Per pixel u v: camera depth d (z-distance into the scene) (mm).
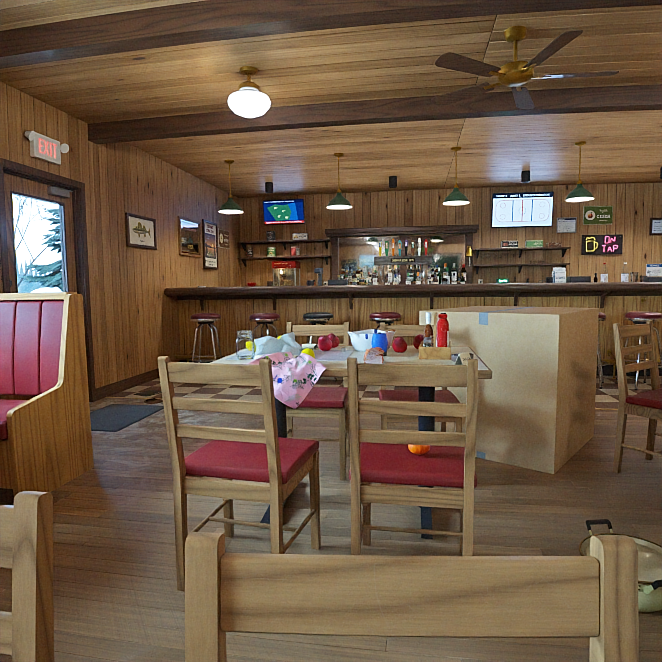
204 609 435
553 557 435
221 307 6467
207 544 439
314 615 435
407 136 5307
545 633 423
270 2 2633
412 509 2398
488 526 2209
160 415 4250
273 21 2640
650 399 2599
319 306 6257
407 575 432
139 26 2763
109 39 2798
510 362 2916
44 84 3726
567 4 2472
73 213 4588
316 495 2012
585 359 3186
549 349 2762
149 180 5824
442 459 1764
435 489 1615
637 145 5626
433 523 2250
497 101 4070
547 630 423
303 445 1950
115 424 3951
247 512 2391
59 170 4306
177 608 1658
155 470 2954
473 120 4788
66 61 3360
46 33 2858
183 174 6697
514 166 6686
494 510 2366
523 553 1975
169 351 6336
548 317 2752
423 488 1625
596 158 6239
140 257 5648
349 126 4950
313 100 4233
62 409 2735
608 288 5346
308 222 8691
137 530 2210
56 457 2683
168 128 4548
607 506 2370
